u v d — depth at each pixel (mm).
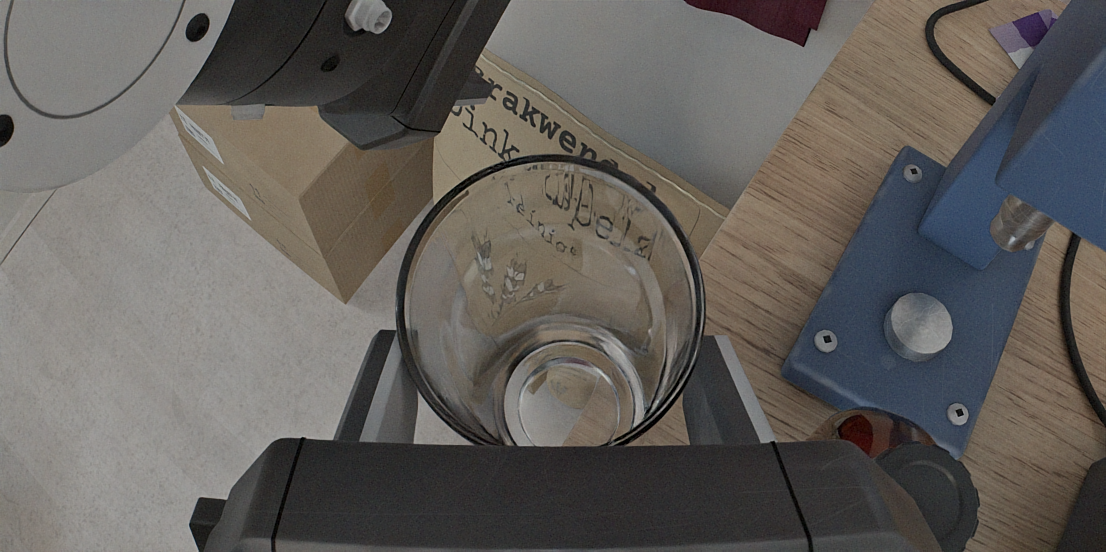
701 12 850
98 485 796
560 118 757
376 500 98
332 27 166
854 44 560
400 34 196
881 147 526
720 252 455
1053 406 480
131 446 846
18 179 77
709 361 176
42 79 75
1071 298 521
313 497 94
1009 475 450
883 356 434
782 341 443
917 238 475
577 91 1036
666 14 871
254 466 100
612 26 917
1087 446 475
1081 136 264
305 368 1014
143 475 838
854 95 538
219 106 837
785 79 879
